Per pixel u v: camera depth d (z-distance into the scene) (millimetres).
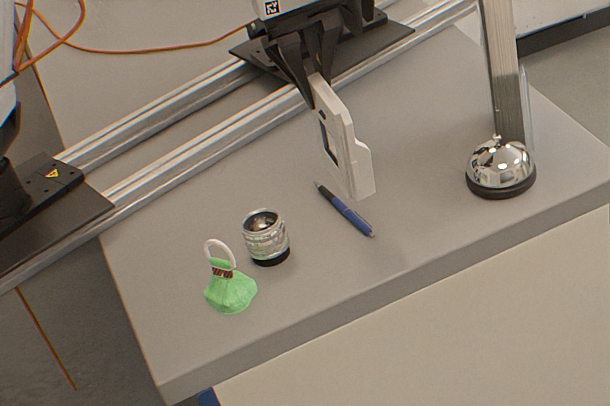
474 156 1102
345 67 1285
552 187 1117
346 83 1318
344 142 951
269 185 1156
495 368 1197
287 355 995
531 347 1214
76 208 1088
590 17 3307
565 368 1279
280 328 971
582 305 1224
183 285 1029
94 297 2465
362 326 1032
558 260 1150
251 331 969
